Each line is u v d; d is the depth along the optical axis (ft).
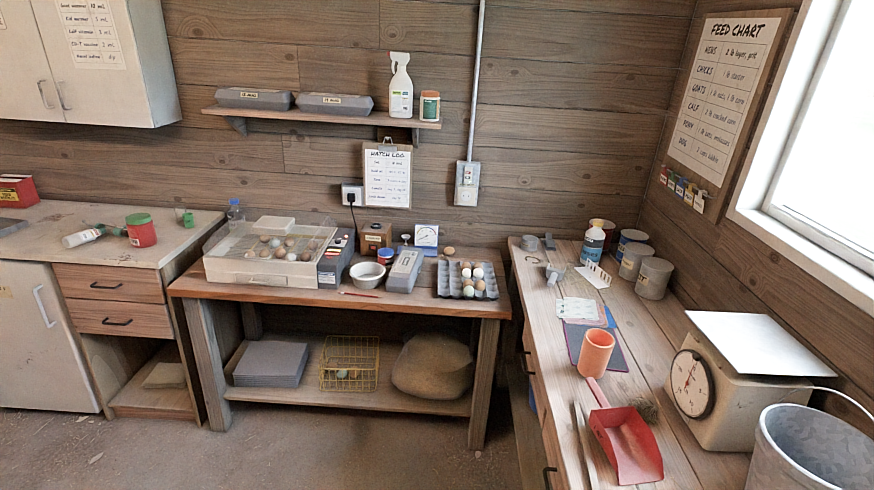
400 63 5.736
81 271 5.720
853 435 2.953
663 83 6.059
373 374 7.252
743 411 3.329
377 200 6.774
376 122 5.786
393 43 5.980
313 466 6.426
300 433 6.927
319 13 5.864
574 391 4.030
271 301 5.669
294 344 7.422
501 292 6.009
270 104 5.895
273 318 7.996
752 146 4.400
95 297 5.885
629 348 4.646
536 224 7.017
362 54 6.053
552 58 5.981
